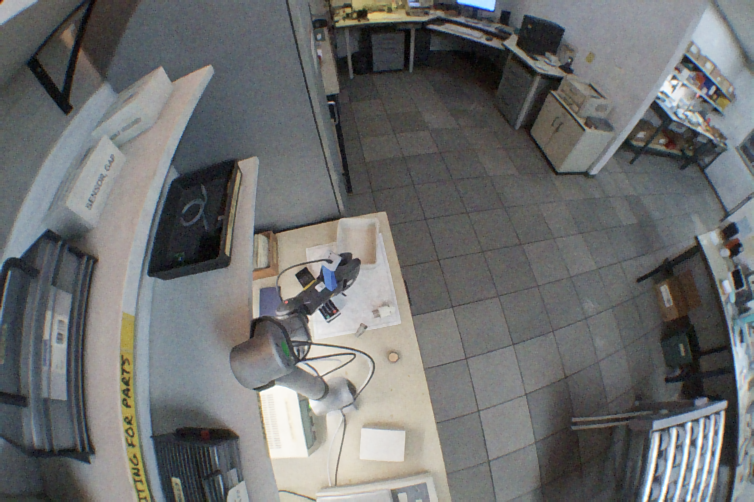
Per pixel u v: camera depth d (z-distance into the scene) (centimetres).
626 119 132.3
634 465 63.5
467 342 153.5
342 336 78.4
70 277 14.3
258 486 32.4
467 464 125.8
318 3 205.3
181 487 25.3
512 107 211.4
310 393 46.2
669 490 45.2
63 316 12.4
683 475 45.1
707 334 114.7
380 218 93.6
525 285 165.6
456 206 190.4
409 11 211.3
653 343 141.6
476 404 139.3
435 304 163.1
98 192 19.8
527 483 117.0
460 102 244.3
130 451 12.3
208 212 52.2
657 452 60.9
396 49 241.4
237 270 46.9
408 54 264.3
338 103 127.1
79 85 19.6
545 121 189.4
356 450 65.7
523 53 169.9
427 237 180.9
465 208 189.8
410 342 77.2
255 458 34.3
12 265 7.0
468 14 211.8
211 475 25.2
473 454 127.9
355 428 68.2
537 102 197.6
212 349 41.3
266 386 33.0
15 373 6.3
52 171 18.9
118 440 12.0
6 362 6.6
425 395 71.2
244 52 35.8
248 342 32.4
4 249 10.6
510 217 186.1
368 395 71.8
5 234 10.6
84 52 17.1
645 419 70.1
